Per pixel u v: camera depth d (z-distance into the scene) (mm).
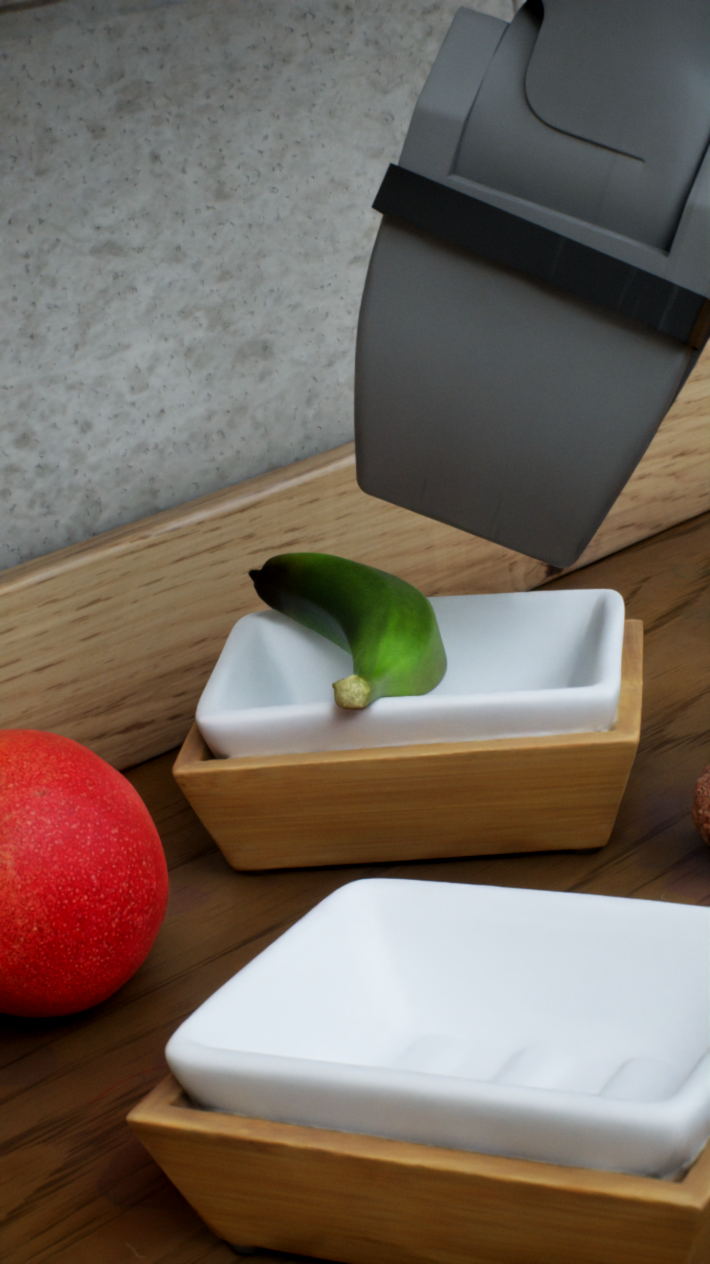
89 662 791
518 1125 490
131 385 809
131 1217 559
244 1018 544
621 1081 537
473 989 574
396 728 699
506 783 697
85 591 786
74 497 800
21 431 783
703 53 631
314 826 710
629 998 556
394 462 678
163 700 813
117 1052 633
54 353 787
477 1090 492
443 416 665
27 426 784
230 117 821
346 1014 569
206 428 833
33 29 763
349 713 698
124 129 792
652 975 555
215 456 838
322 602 747
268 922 693
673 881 687
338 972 572
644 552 953
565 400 653
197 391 828
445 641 769
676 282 637
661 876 691
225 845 717
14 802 618
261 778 702
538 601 767
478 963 574
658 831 718
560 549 676
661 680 828
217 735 705
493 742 695
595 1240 488
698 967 550
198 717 707
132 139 795
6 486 782
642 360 645
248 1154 517
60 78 773
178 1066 525
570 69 634
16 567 781
